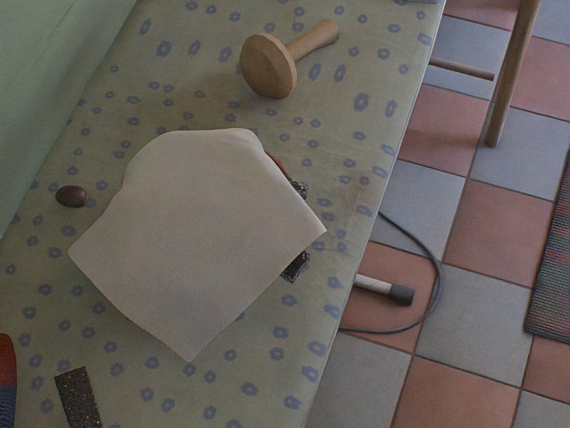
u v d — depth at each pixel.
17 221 0.955
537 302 1.834
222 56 1.043
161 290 0.844
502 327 1.819
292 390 0.859
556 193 1.957
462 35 2.165
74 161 0.983
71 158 0.986
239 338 0.882
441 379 1.772
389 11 1.067
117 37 1.069
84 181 0.970
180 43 1.053
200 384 0.862
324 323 0.892
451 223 1.932
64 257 0.928
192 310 0.853
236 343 0.880
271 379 0.863
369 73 1.026
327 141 0.985
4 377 0.856
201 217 0.842
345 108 1.005
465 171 1.989
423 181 1.981
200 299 0.845
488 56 2.134
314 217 0.834
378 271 1.884
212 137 0.901
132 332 0.888
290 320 0.890
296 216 0.832
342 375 1.781
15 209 1.046
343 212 0.945
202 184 0.856
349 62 1.034
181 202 0.847
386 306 1.847
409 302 1.827
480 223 1.929
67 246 0.934
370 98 1.010
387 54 1.038
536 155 2.004
